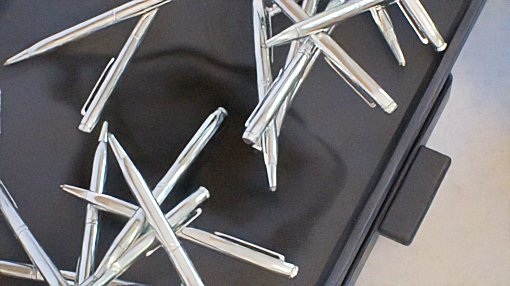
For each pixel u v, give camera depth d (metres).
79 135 0.791
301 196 0.767
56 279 0.724
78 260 0.745
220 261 0.752
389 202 0.779
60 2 0.833
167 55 0.811
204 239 0.743
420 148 0.796
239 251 0.741
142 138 0.788
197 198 0.744
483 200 0.821
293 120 0.789
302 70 0.773
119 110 0.796
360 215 0.753
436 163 0.791
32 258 0.736
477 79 0.858
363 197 0.764
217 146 0.783
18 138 0.792
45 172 0.782
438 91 0.793
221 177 0.774
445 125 0.844
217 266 0.751
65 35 0.809
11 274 0.746
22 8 0.832
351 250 0.744
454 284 0.798
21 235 0.743
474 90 0.854
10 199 0.761
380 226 0.776
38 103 0.802
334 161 0.776
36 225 0.767
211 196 0.769
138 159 0.782
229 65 0.806
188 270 0.722
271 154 0.748
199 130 0.770
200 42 0.815
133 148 0.785
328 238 0.755
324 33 0.775
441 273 0.801
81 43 0.819
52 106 0.801
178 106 0.797
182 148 0.783
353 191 0.767
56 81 0.808
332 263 0.747
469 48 0.868
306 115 0.790
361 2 0.785
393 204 0.781
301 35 0.760
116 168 0.780
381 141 0.780
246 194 0.768
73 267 0.755
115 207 0.748
